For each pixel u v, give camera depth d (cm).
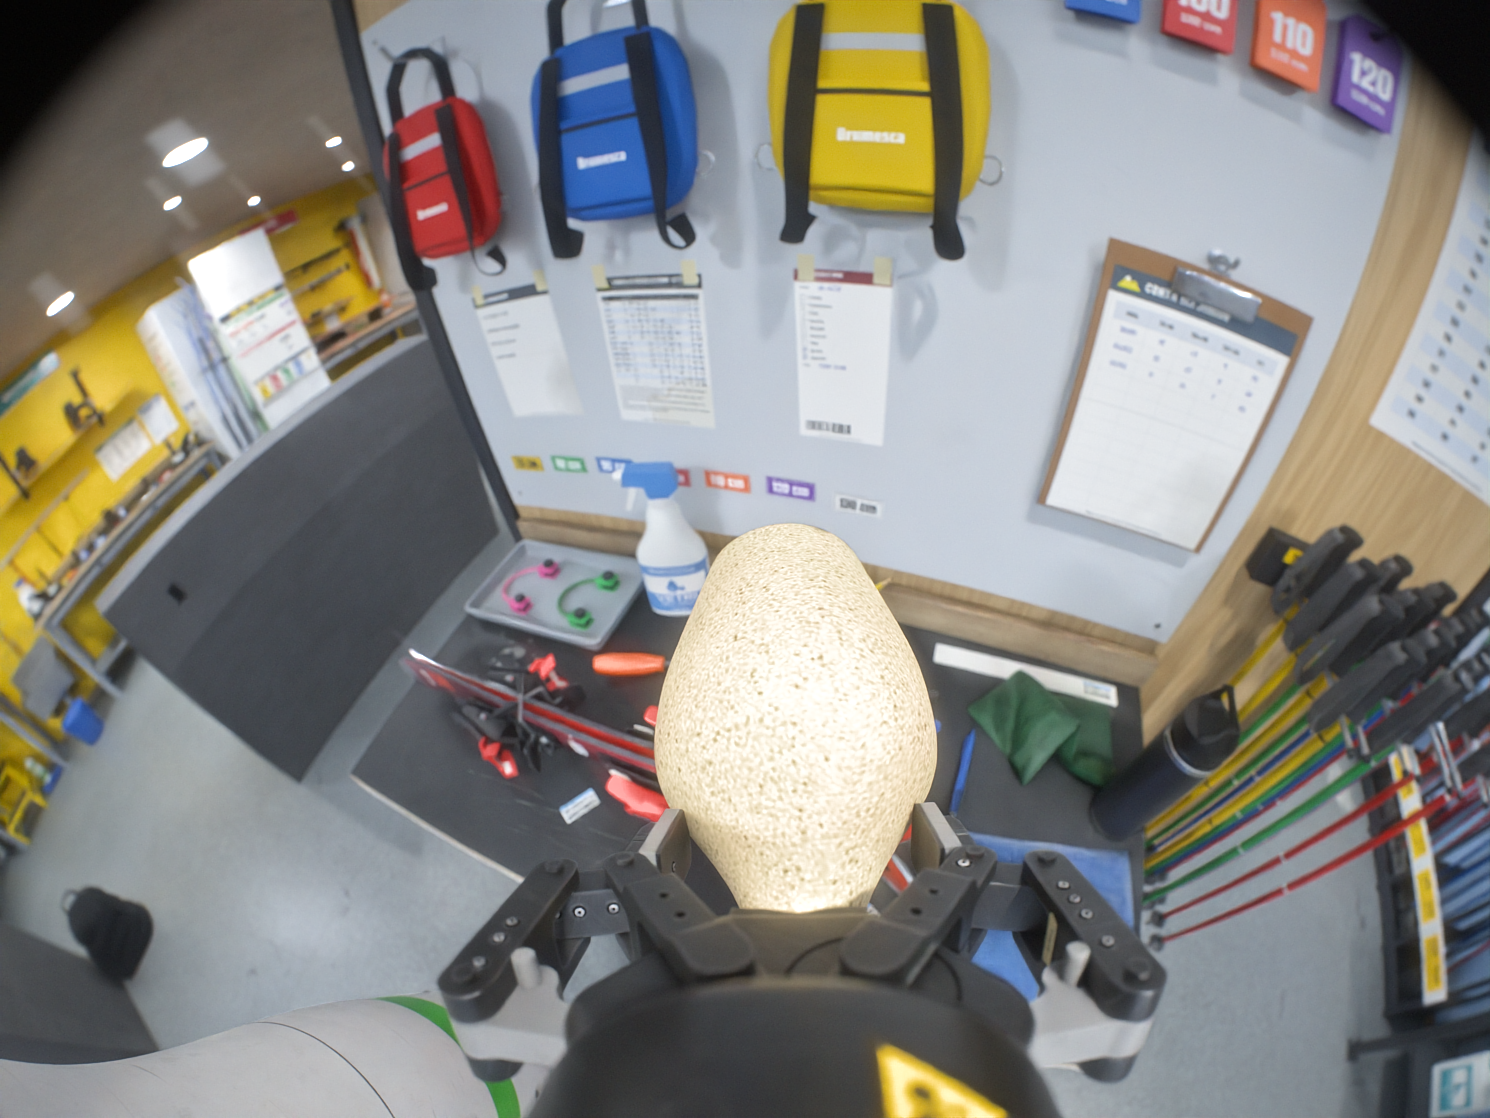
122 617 86.4
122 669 236.0
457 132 34.3
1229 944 115.0
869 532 71.2
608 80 28.9
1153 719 78.7
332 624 171.1
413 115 32.3
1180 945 118.8
